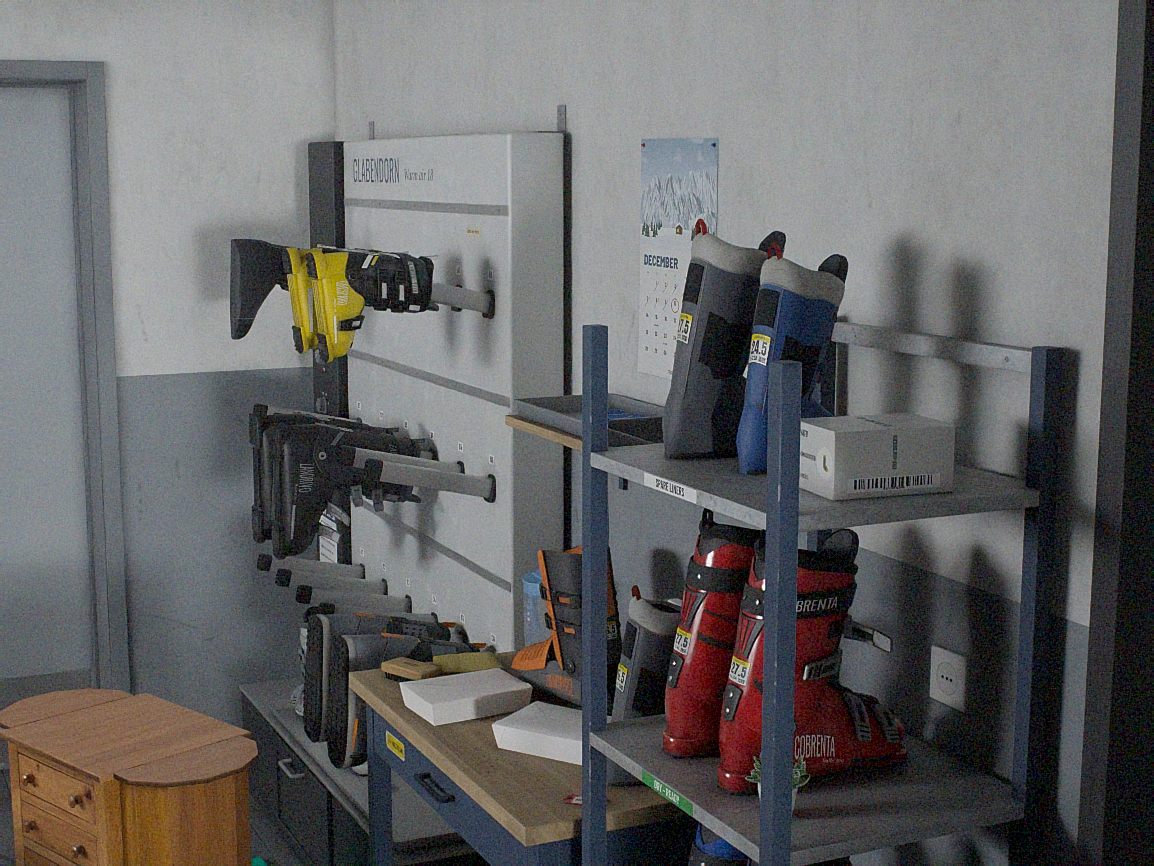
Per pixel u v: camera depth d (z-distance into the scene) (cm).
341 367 461.0
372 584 440.9
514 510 361.5
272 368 508.6
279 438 382.9
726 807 226.5
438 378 395.8
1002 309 232.3
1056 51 218.8
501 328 359.0
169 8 480.1
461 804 297.6
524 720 299.4
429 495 407.3
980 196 235.0
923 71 244.7
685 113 310.0
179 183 488.5
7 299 495.1
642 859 276.4
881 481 215.6
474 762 292.0
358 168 440.8
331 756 364.1
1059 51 218.3
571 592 313.7
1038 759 227.3
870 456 214.5
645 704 277.3
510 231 352.0
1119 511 212.5
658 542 331.2
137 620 501.4
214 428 503.4
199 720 337.4
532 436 360.8
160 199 486.8
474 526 381.3
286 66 497.3
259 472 402.6
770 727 208.1
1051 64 219.9
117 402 489.7
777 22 279.5
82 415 508.2
